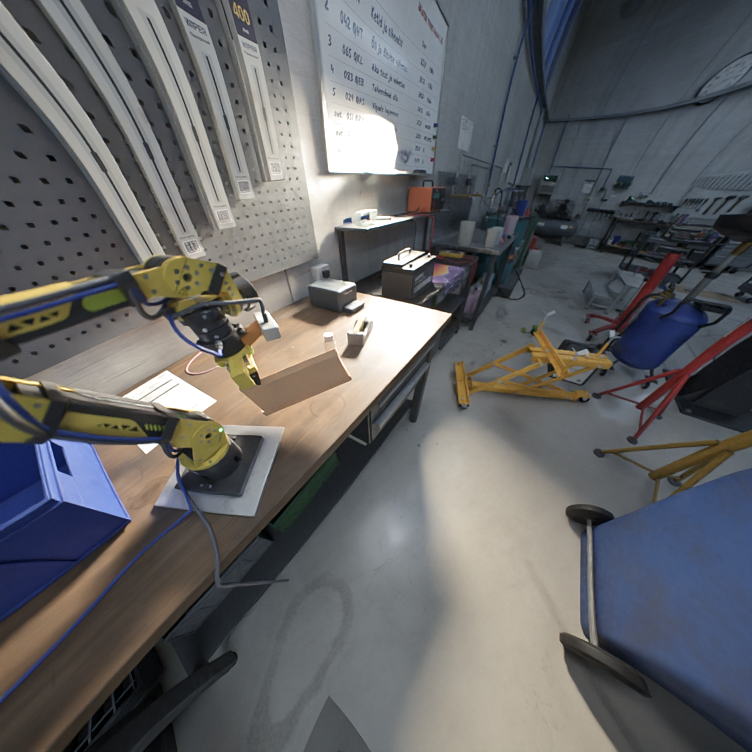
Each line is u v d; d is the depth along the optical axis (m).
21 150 0.359
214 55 0.471
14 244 0.388
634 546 0.704
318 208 1.001
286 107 0.673
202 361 0.777
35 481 0.433
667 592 0.554
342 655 0.740
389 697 0.656
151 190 0.518
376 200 1.285
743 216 1.000
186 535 0.378
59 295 0.173
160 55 0.402
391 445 1.460
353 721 0.622
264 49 0.553
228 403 0.626
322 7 0.617
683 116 3.718
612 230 4.975
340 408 0.604
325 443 0.526
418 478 1.291
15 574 0.274
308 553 1.020
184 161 0.548
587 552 0.884
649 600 0.585
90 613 0.288
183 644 0.644
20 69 0.320
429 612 0.837
